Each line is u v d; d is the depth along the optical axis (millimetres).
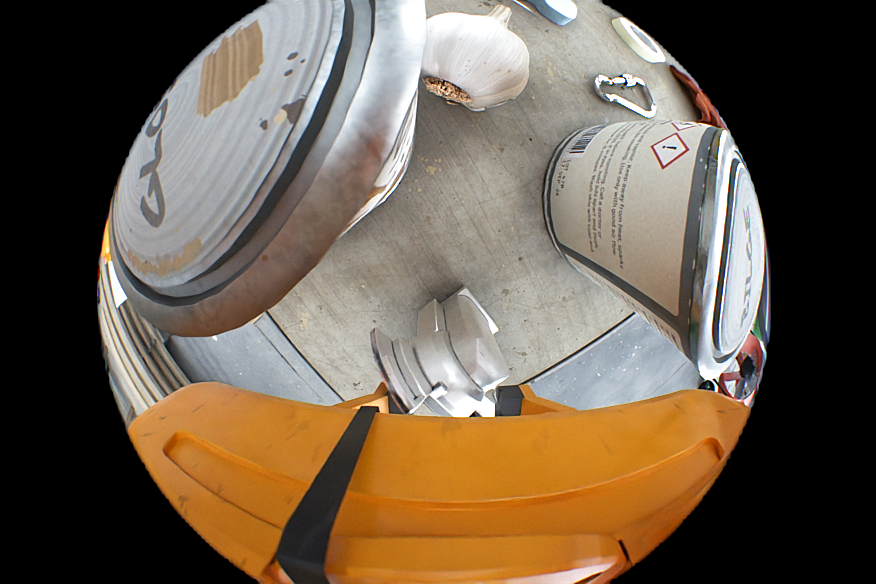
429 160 151
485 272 179
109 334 582
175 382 903
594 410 75
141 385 694
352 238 165
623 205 89
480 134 147
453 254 173
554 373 1179
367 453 58
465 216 165
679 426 52
